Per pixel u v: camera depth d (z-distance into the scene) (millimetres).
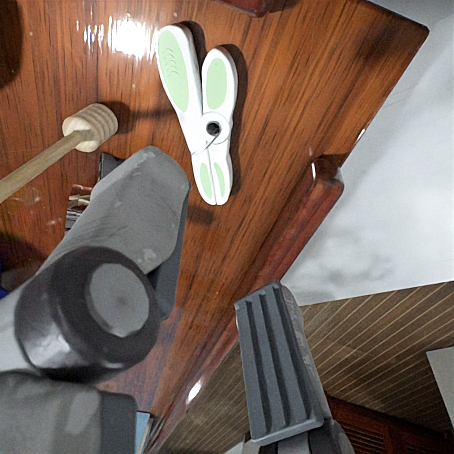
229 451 3222
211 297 274
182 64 141
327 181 149
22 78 170
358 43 134
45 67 164
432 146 266
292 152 172
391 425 1920
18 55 162
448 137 259
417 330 1403
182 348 346
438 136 260
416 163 278
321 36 134
